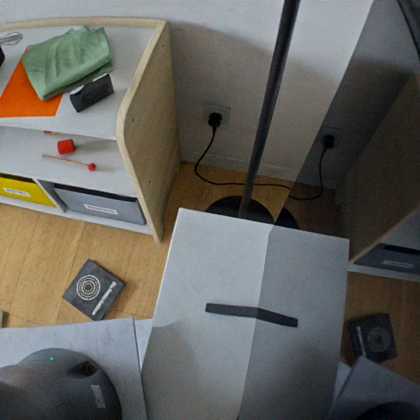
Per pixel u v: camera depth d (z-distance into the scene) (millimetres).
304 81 867
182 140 1230
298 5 412
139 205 1012
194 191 1288
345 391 161
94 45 722
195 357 638
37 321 1082
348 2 617
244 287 694
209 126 1128
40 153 919
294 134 1078
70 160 910
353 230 208
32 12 758
